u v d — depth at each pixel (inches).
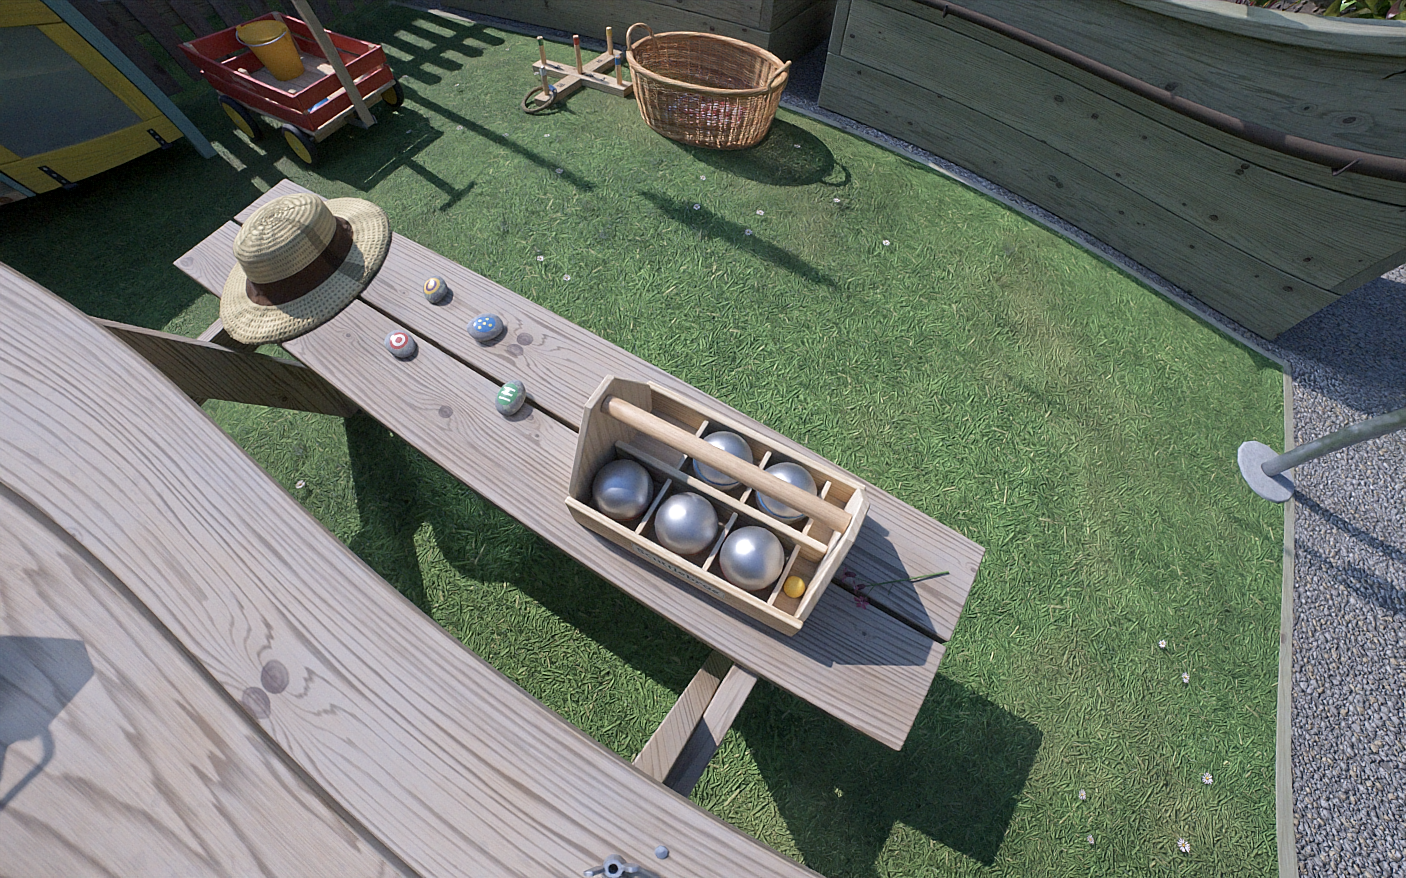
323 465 46.26
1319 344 61.50
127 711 12.86
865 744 39.12
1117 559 46.25
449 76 75.41
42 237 57.70
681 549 24.90
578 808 12.91
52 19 52.51
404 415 29.70
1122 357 56.83
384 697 13.69
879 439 50.17
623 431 27.48
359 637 14.32
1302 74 42.71
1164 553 46.70
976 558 27.83
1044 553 46.23
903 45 59.98
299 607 14.50
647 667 40.90
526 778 13.14
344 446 47.19
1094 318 59.07
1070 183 62.28
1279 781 38.05
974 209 65.67
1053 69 52.62
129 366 17.81
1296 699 41.19
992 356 55.25
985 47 54.88
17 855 11.61
